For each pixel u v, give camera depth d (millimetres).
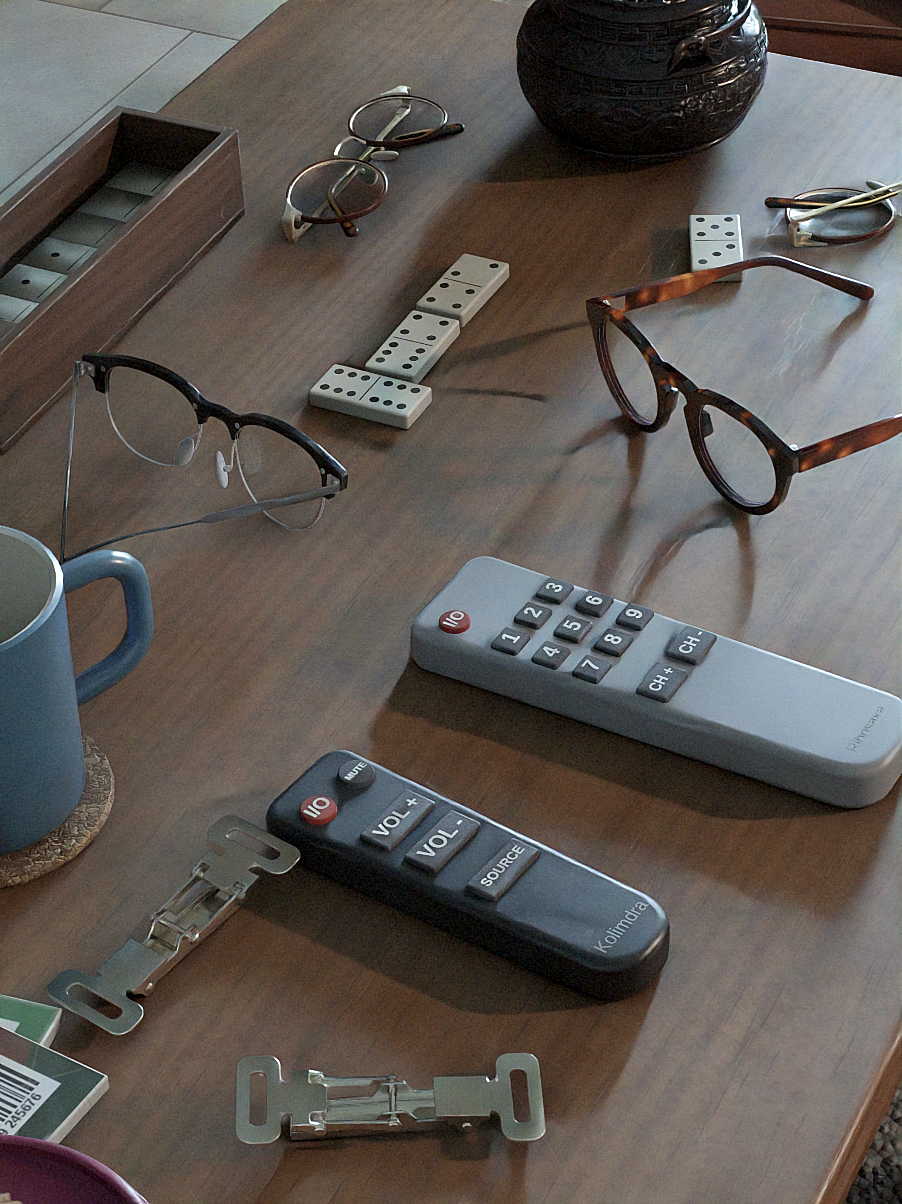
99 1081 857
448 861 919
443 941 916
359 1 1469
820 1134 845
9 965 915
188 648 1043
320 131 1358
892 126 1339
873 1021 881
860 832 950
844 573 1064
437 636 1013
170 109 1381
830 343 1191
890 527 1086
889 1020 881
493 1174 837
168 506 1115
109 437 1156
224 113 1376
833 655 1025
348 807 942
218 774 986
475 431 1149
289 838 939
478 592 1031
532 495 1112
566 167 1320
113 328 1207
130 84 2312
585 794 970
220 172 1262
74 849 952
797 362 1180
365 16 1454
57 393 1176
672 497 1107
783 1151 840
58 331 1164
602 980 883
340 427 1155
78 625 1057
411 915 926
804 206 1266
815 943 909
